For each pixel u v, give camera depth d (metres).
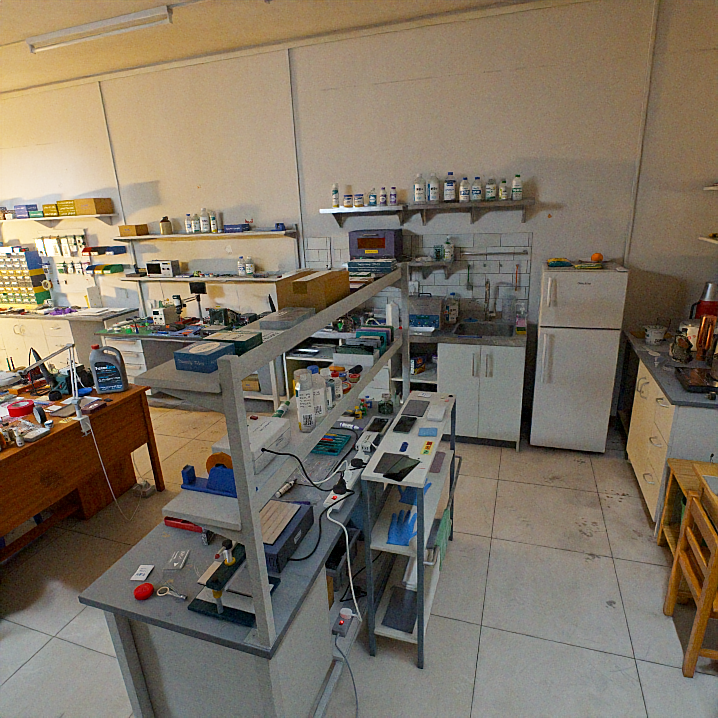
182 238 4.495
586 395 3.240
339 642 1.822
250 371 1.015
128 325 4.257
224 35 3.493
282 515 1.473
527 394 3.916
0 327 5.034
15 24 3.061
